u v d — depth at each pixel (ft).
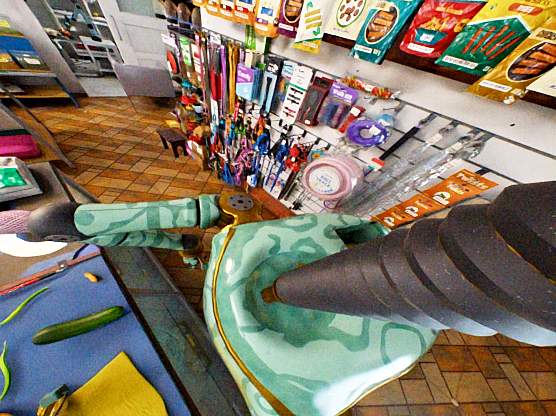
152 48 9.191
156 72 8.114
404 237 0.199
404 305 0.184
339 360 0.471
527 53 1.135
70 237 0.707
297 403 0.440
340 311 0.306
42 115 7.477
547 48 1.090
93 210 0.729
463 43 1.258
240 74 3.017
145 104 10.062
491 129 1.728
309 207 4.424
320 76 2.513
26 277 1.470
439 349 4.243
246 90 3.133
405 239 0.191
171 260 4.438
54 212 0.673
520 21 1.101
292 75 2.548
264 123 3.645
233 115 4.401
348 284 0.255
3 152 5.082
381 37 1.511
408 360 0.517
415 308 0.179
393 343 0.521
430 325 0.182
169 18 4.804
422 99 1.937
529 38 1.095
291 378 0.448
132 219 0.769
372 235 1.001
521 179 1.779
